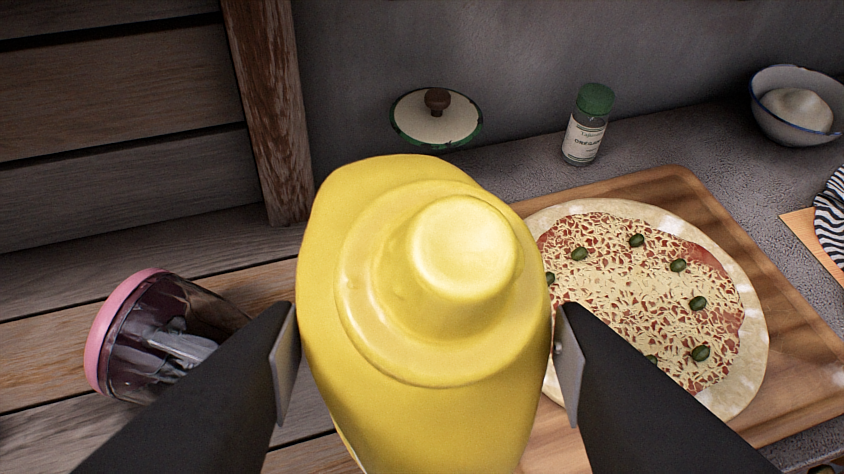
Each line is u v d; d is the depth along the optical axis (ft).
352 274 0.372
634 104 2.970
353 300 0.368
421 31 2.277
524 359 0.430
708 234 2.419
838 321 2.274
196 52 1.954
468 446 0.434
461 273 0.315
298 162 2.262
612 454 0.328
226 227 2.473
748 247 2.390
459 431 0.427
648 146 2.838
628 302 2.144
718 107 3.041
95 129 2.047
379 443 0.426
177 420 0.324
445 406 0.411
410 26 2.246
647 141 2.860
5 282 2.266
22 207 2.189
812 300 2.329
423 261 0.311
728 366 2.013
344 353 0.408
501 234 0.321
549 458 1.836
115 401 1.998
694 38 2.757
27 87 1.868
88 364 1.743
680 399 0.341
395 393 0.404
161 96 2.032
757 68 3.057
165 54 1.927
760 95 2.979
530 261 0.389
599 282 2.195
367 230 0.382
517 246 0.324
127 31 1.861
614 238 2.332
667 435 0.312
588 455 0.379
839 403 1.988
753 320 2.124
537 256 0.391
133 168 2.213
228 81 2.068
